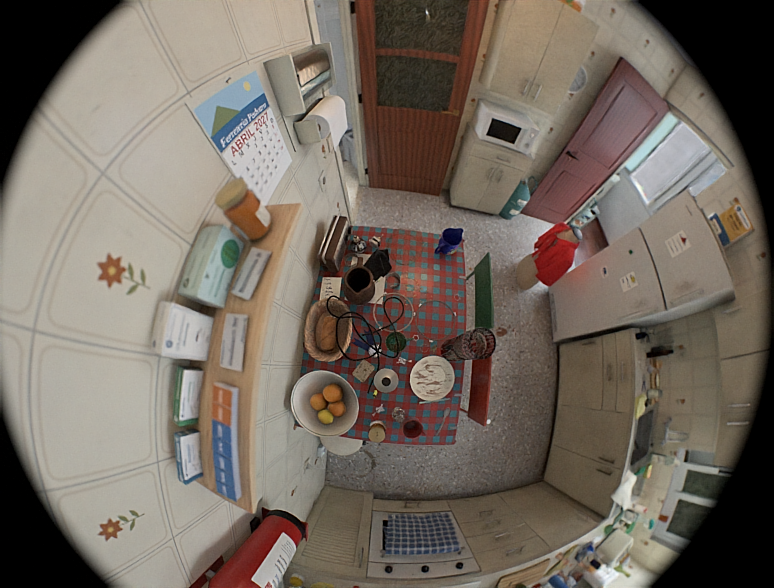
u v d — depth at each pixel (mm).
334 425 695
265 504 414
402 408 755
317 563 410
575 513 463
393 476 1232
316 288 917
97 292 90
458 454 1270
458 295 894
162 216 178
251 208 267
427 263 944
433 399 745
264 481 448
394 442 709
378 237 958
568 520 438
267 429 529
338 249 859
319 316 870
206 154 221
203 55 94
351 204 2003
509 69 544
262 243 326
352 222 1506
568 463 839
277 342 625
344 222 867
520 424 1306
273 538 259
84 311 72
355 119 1284
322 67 362
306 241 777
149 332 177
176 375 209
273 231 333
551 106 647
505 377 1451
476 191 1613
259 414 494
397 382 725
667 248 351
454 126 1180
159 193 160
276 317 611
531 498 821
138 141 91
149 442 135
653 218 414
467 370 1489
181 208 211
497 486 1124
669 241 331
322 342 799
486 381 735
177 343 198
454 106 1007
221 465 188
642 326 677
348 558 482
